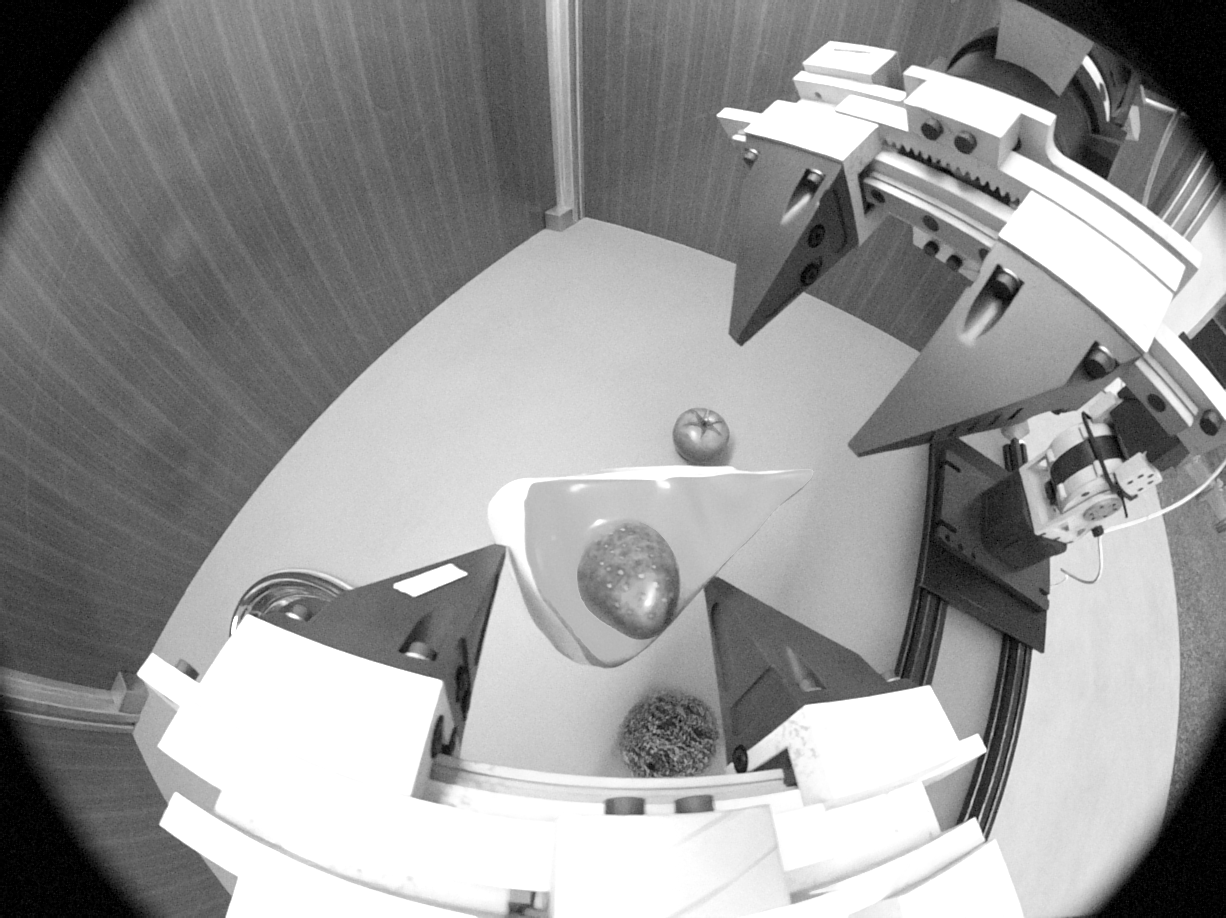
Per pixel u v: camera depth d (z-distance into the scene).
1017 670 0.237
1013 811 0.571
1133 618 0.840
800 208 0.095
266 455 0.357
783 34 0.275
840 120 0.079
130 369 0.172
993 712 0.236
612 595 0.069
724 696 0.094
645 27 0.335
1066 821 0.451
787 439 0.413
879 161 0.080
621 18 0.333
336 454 0.387
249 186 0.206
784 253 0.099
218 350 0.255
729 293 0.548
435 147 0.361
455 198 0.437
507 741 0.256
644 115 0.455
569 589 0.099
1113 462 0.154
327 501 0.356
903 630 0.301
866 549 0.346
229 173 0.181
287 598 0.297
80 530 0.145
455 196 0.435
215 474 0.296
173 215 0.155
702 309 0.524
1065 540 0.222
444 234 0.458
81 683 0.126
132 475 0.198
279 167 0.221
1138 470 0.125
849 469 0.395
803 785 0.053
